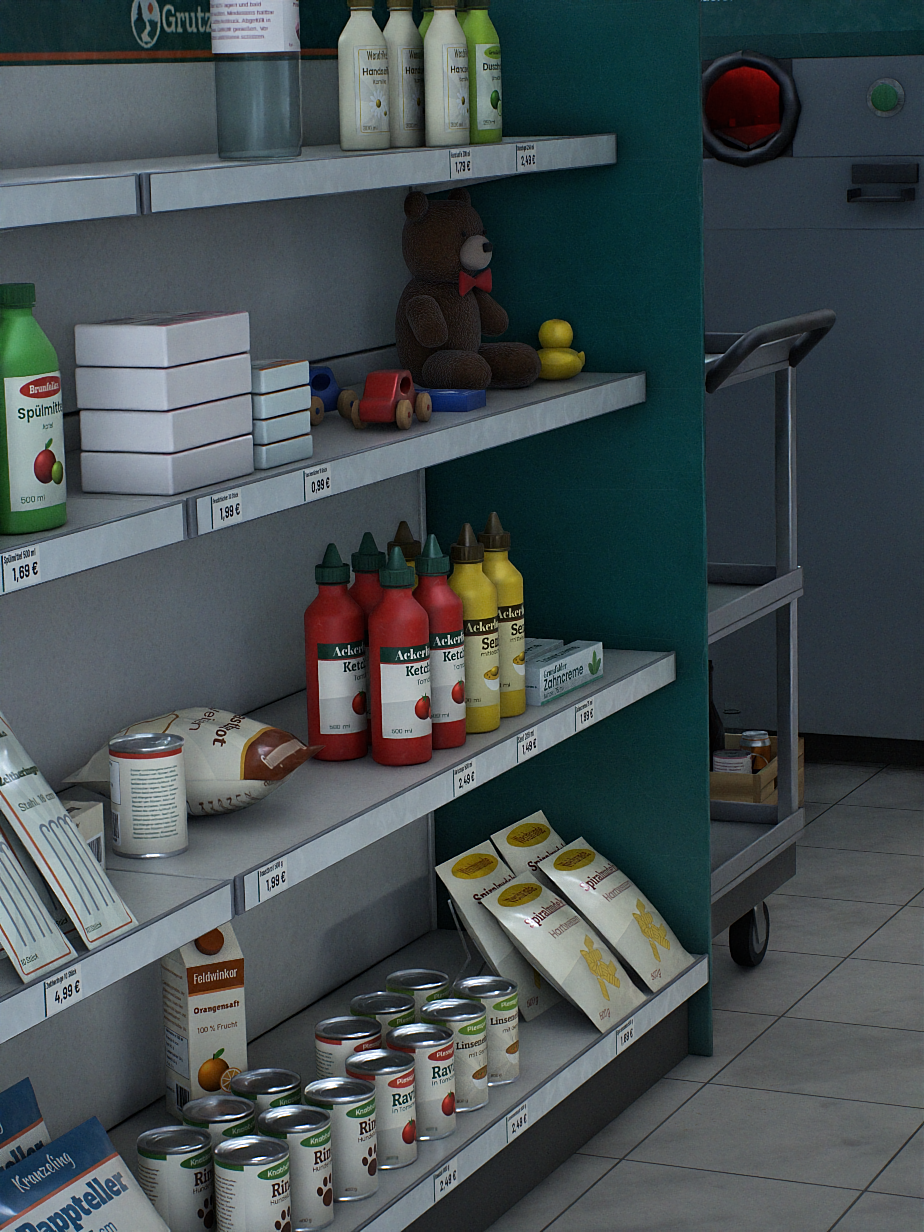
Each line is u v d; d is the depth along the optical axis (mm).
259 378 3088
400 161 3352
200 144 3532
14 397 2688
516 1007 3577
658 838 4072
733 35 5588
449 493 4111
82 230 3308
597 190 3953
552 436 4037
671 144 3902
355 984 3979
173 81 3469
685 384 3949
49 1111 3336
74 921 2722
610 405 3853
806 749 5818
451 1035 3403
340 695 3418
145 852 3029
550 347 3907
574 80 3941
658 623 4020
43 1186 2819
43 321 3247
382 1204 3209
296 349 3772
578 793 4109
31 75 3202
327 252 3835
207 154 3519
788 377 4347
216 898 2907
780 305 5638
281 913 3810
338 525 3900
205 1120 3153
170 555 3515
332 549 3416
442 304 3743
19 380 2688
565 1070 3623
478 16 3636
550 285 4002
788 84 5545
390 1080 3292
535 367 3793
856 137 5527
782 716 4437
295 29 3204
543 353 3874
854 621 5683
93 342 2936
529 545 4077
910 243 5520
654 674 3942
